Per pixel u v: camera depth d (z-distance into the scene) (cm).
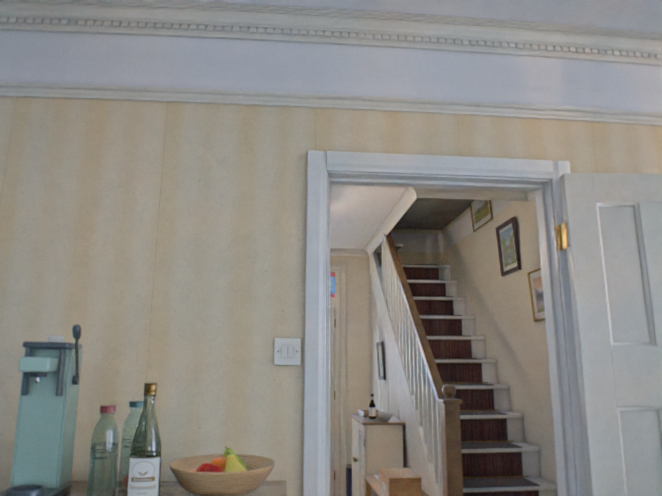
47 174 176.8
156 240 175.1
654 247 176.7
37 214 173.6
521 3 185.4
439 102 192.3
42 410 137.4
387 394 472.0
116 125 182.7
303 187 183.5
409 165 186.6
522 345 393.5
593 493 160.1
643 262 176.0
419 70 197.5
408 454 391.8
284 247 178.3
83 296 169.1
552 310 185.9
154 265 173.2
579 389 170.4
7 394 160.6
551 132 196.6
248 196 181.1
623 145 198.1
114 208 176.2
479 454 358.0
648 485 161.3
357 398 556.7
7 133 178.8
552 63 203.3
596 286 174.1
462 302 519.8
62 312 167.4
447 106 193.2
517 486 332.1
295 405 167.4
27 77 183.8
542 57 203.5
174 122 184.7
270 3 186.8
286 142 186.6
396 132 191.1
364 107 191.3
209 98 186.4
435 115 193.9
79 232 173.5
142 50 189.8
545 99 199.5
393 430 398.4
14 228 171.9
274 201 181.5
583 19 193.4
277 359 169.1
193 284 173.0
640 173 196.1
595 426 164.4
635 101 202.9
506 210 428.4
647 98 203.7
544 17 192.7
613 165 195.8
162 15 188.4
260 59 192.9
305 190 183.3
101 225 174.6
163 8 186.9
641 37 201.5
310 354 169.2
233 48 193.0
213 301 172.3
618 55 204.4
